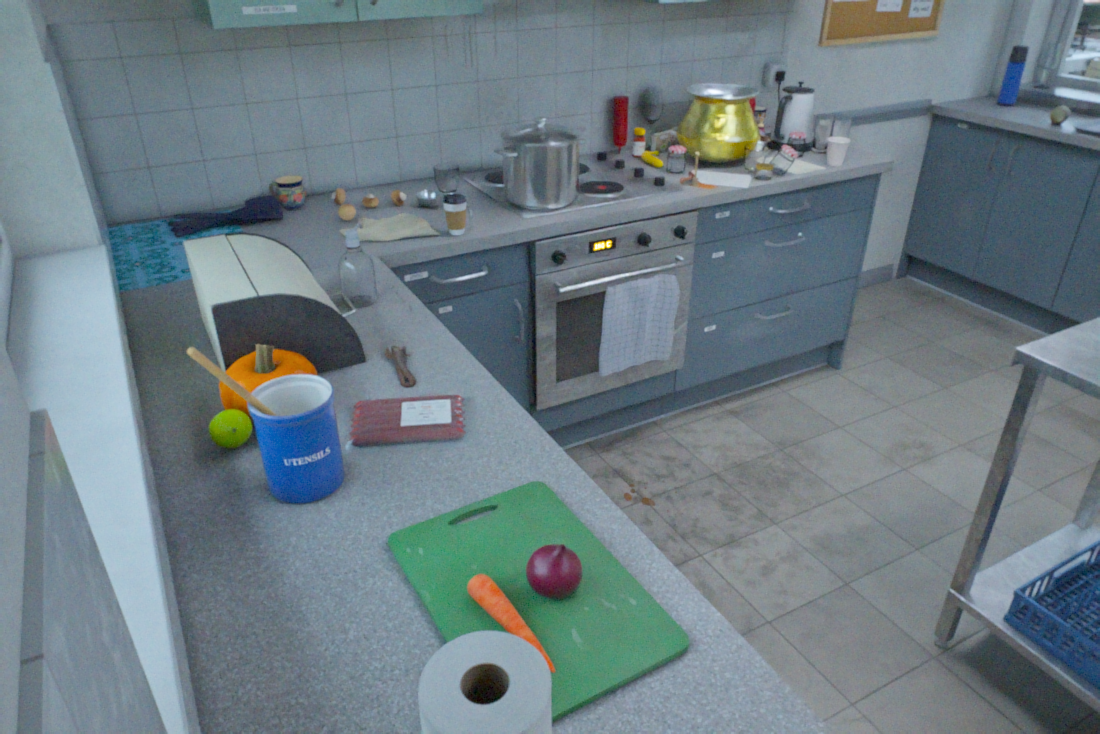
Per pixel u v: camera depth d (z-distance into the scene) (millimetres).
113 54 2142
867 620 2195
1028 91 3778
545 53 2739
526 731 625
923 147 3921
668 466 2809
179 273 2001
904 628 2171
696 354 2926
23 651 304
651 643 971
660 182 2613
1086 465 2813
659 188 2605
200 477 1276
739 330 2983
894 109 3675
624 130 2937
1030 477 2753
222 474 1283
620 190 2559
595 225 2403
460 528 1153
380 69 2496
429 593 1042
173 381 1539
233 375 1375
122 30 2129
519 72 2724
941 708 1952
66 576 383
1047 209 3475
